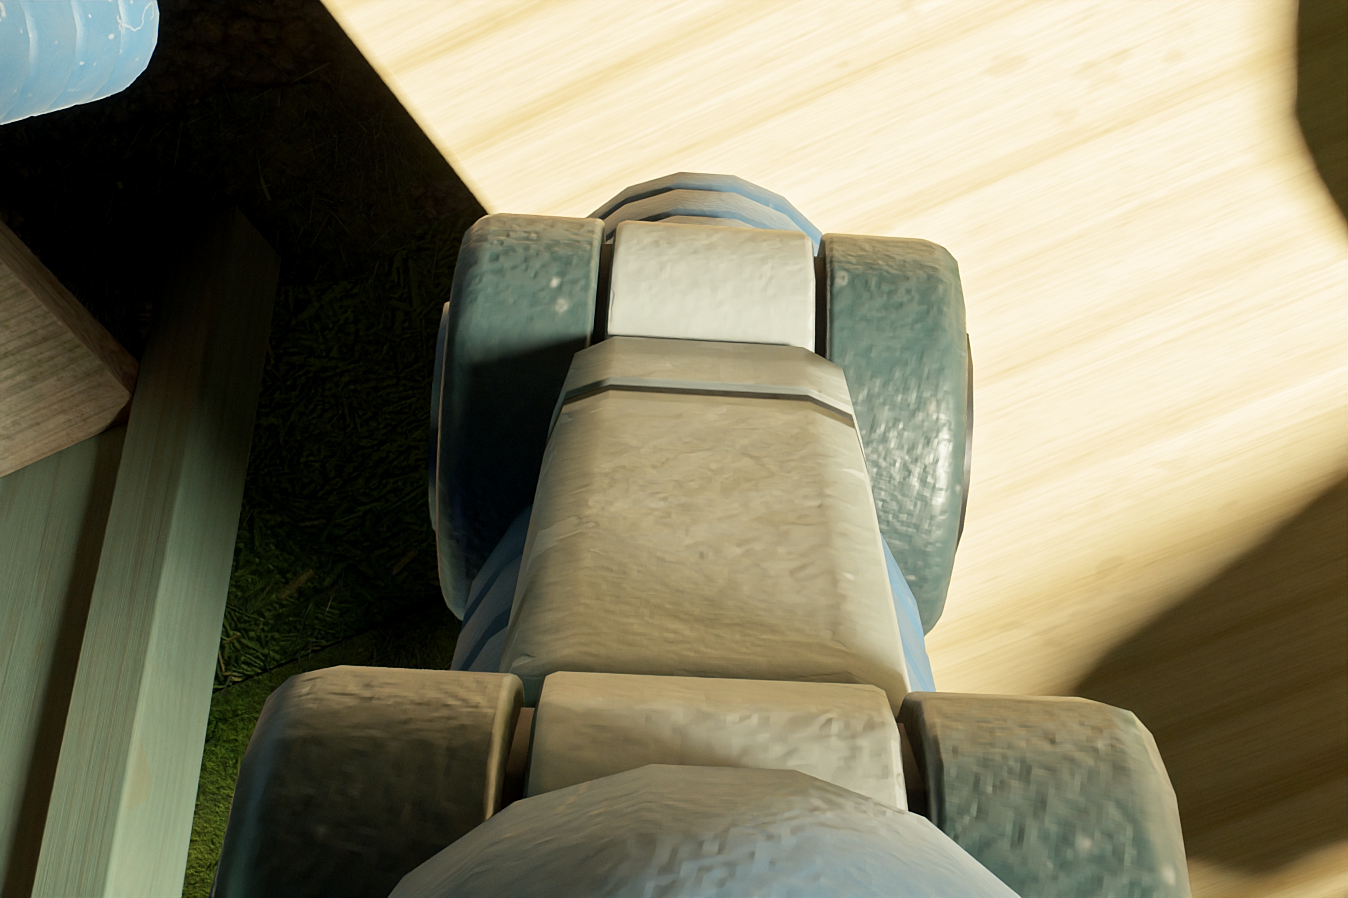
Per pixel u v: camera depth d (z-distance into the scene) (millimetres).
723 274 84
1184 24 322
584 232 86
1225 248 349
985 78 325
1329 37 326
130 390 1205
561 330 82
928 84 324
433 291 1347
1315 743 429
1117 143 334
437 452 82
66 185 1266
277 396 1387
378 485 1443
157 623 1070
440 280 1342
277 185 1282
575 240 85
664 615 58
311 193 1288
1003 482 376
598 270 85
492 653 69
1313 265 353
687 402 75
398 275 1337
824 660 56
